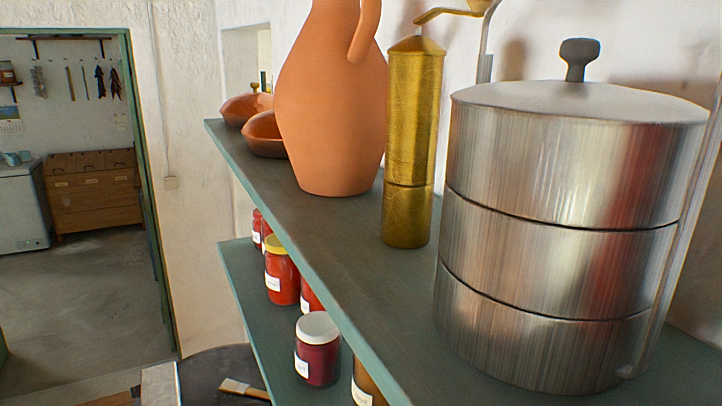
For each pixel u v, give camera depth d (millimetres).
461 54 467
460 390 235
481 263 221
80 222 4250
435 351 266
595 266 193
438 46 344
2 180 3702
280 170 636
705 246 272
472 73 456
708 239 270
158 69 1994
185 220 2284
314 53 462
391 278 348
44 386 2454
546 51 366
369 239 417
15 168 3757
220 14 1893
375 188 565
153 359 2709
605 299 199
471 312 233
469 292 232
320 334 646
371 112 472
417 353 264
